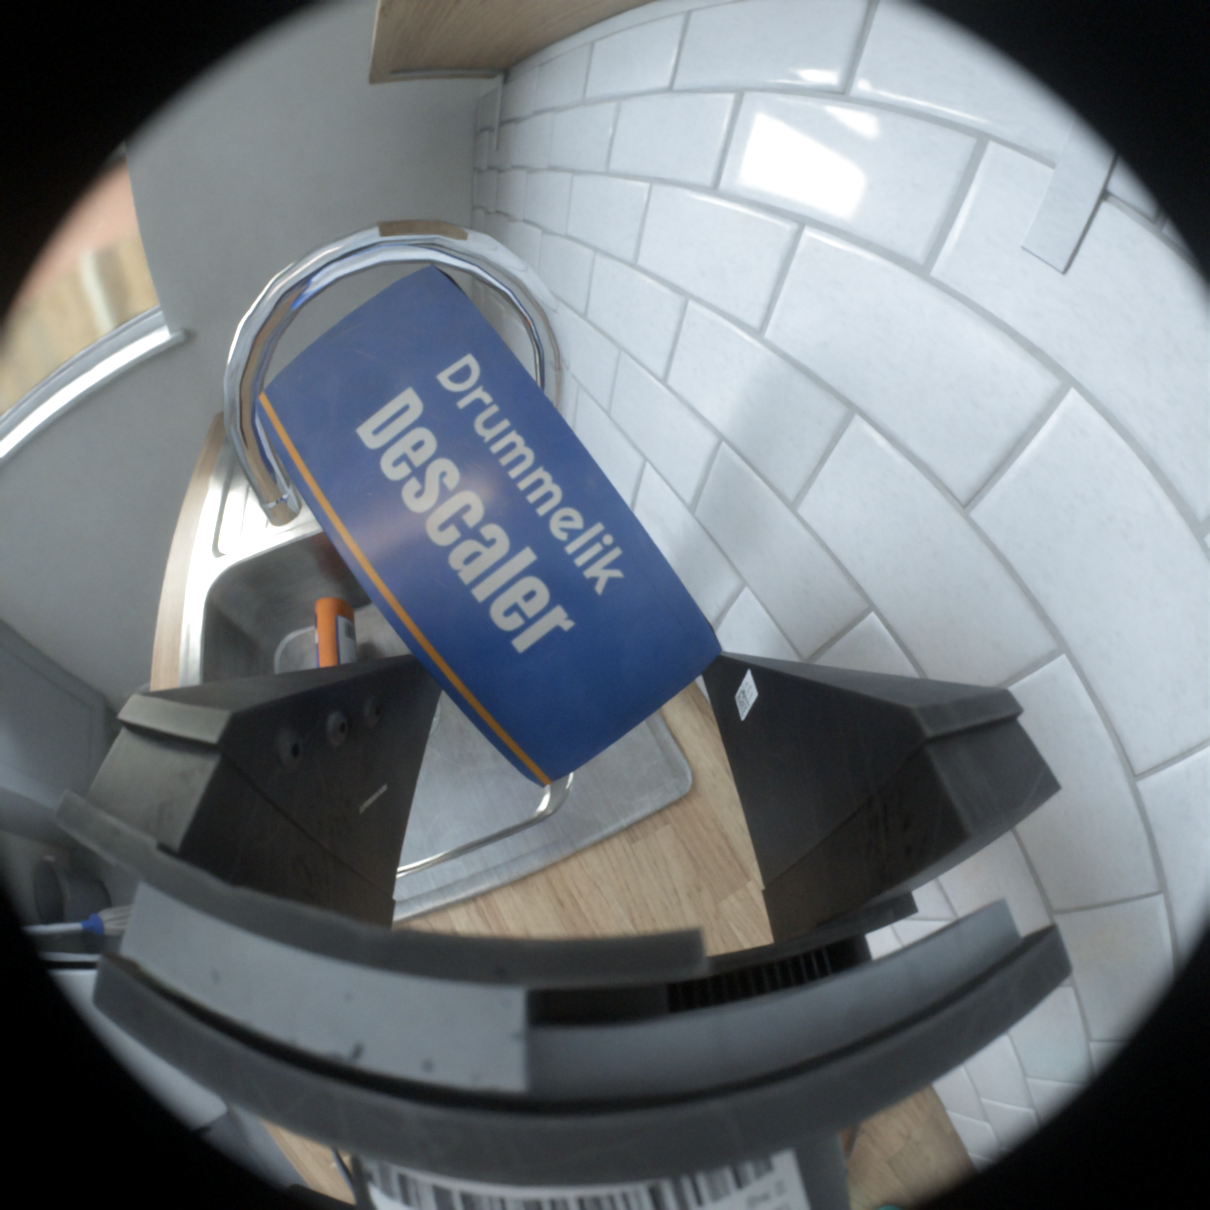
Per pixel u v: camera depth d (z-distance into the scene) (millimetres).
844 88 76
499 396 97
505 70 258
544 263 393
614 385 369
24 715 358
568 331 405
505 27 133
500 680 105
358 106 273
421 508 97
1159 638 68
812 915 61
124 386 377
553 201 323
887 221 110
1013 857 137
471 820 457
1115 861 78
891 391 152
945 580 160
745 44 86
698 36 97
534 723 108
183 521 422
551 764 110
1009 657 136
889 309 133
